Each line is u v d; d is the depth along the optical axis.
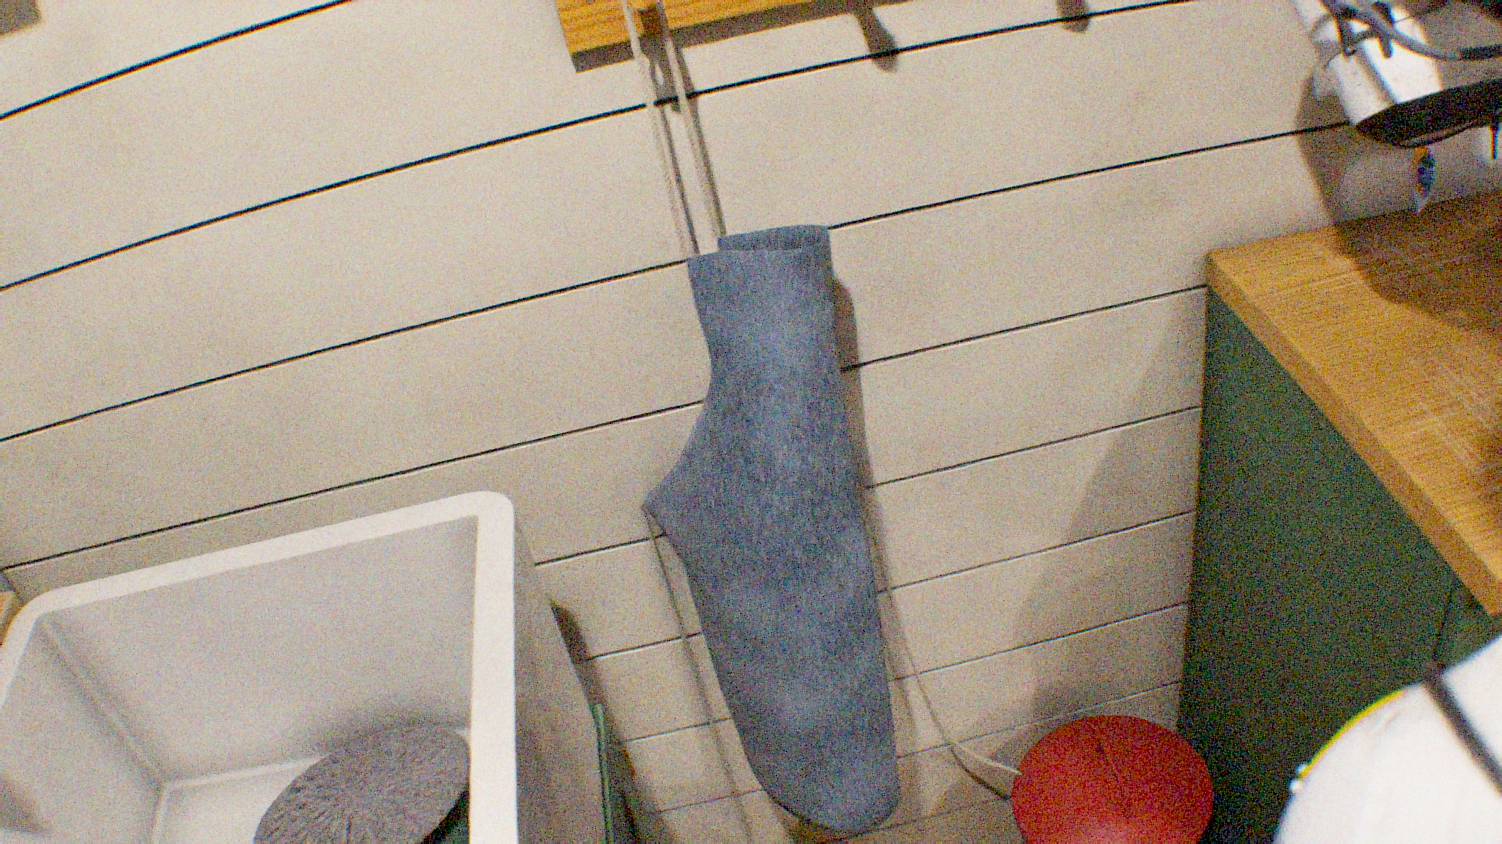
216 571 0.905
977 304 1.051
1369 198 1.042
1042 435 1.146
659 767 1.347
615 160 0.928
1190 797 1.236
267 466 1.042
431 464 1.074
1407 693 0.304
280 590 0.922
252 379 0.989
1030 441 1.149
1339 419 0.869
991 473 1.165
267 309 0.954
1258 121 0.981
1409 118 0.670
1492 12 0.346
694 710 1.299
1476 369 0.850
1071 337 1.085
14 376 0.948
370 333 0.982
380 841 0.869
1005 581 1.253
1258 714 1.161
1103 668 1.362
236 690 0.976
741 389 0.953
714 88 0.916
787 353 0.926
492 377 1.024
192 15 0.806
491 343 1.005
